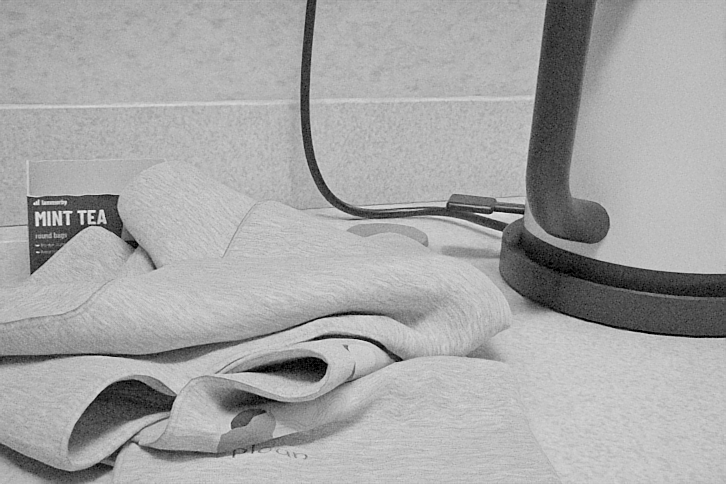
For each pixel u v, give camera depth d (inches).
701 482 16.15
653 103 21.53
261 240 20.82
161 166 22.46
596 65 22.24
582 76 20.06
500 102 31.47
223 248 20.94
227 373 16.16
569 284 22.61
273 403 16.06
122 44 27.30
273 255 20.50
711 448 17.24
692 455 16.98
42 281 21.84
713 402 18.96
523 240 24.87
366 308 18.37
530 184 20.63
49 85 26.91
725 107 21.33
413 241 24.79
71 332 16.17
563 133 20.17
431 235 28.23
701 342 21.74
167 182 22.05
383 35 30.00
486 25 31.15
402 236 25.33
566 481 15.97
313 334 17.38
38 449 14.87
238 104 28.40
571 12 19.55
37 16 26.31
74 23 26.70
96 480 15.31
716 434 17.74
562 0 19.57
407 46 30.38
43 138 26.70
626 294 21.94
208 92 28.55
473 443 16.60
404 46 30.35
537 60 32.17
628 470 16.39
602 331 22.06
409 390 17.06
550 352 20.82
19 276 23.50
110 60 27.31
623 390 19.26
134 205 21.67
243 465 15.25
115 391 16.90
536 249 24.03
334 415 16.23
